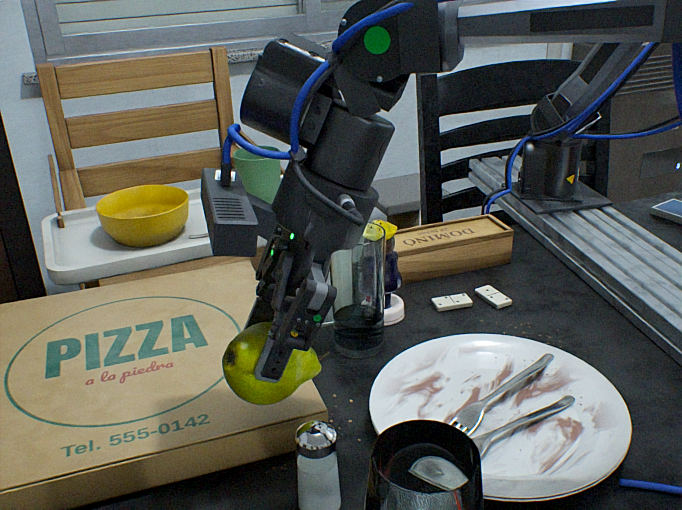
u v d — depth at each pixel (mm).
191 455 614
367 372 770
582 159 1519
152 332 776
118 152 1771
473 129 1423
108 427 632
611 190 2236
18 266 1788
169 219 963
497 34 449
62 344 760
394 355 798
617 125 2136
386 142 516
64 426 635
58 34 1624
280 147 1931
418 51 456
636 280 861
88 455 600
